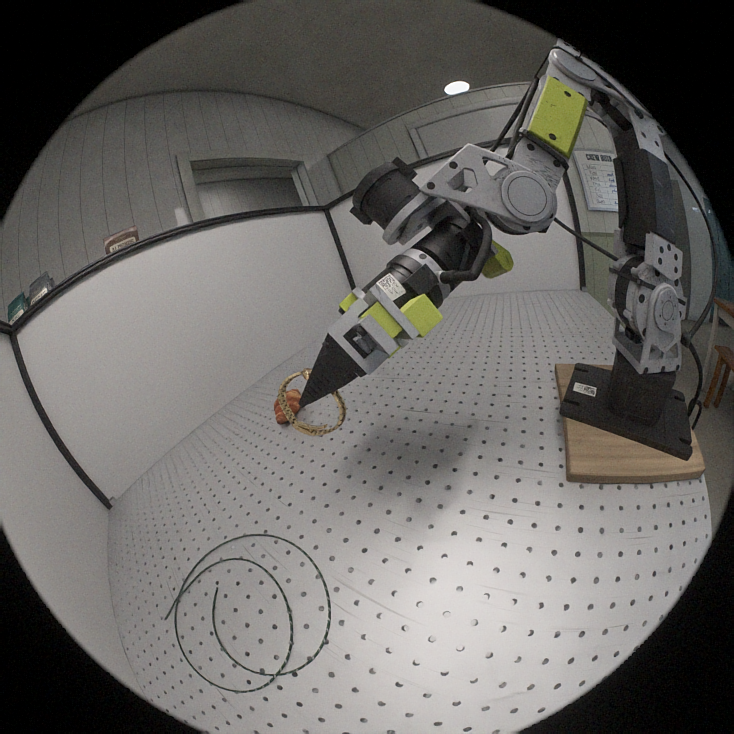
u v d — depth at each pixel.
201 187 1.734
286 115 1.042
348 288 1.113
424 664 0.073
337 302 1.055
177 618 0.110
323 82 0.849
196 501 0.304
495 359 0.401
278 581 0.170
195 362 0.577
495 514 0.173
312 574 0.174
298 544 0.210
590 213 0.727
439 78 0.846
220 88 0.524
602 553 0.080
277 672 0.072
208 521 0.261
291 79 0.716
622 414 0.149
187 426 0.555
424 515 0.203
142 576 0.156
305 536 0.218
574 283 0.561
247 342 0.716
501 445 0.246
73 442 0.259
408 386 0.426
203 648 0.082
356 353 0.145
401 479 0.254
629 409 0.139
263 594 0.156
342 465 0.305
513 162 0.097
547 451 0.202
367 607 0.134
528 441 0.226
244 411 0.568
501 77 0.603
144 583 0.145
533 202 0.106
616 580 0.050
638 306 0.097
